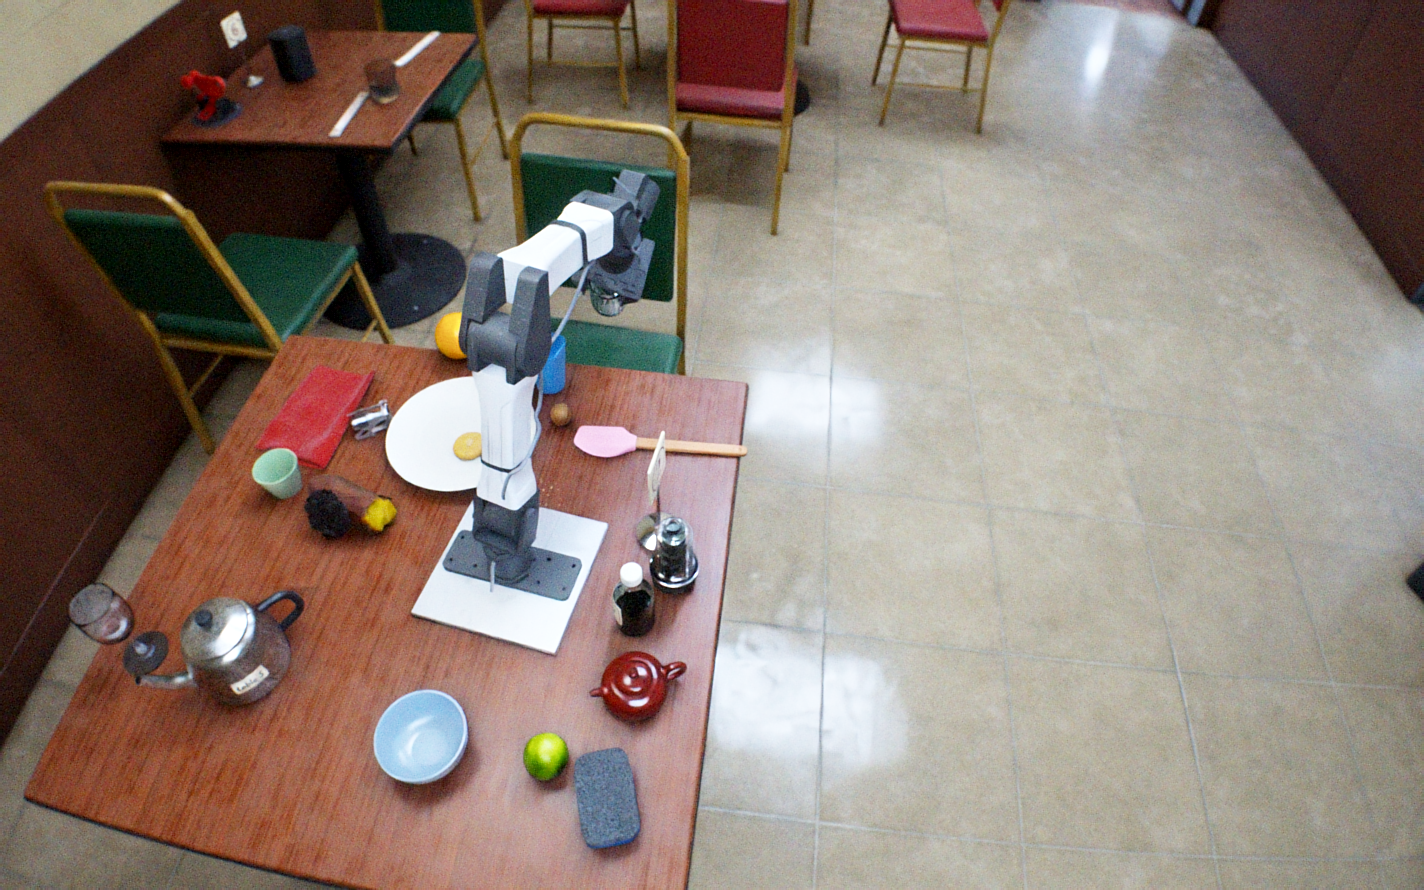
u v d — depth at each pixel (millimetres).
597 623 1096
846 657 1861
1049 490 2192
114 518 1981
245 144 1942
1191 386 2476
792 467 2226
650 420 1341
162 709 992
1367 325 2725
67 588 1830
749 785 1668
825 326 2612
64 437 1785
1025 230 3000
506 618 1086
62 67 1608
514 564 1083
